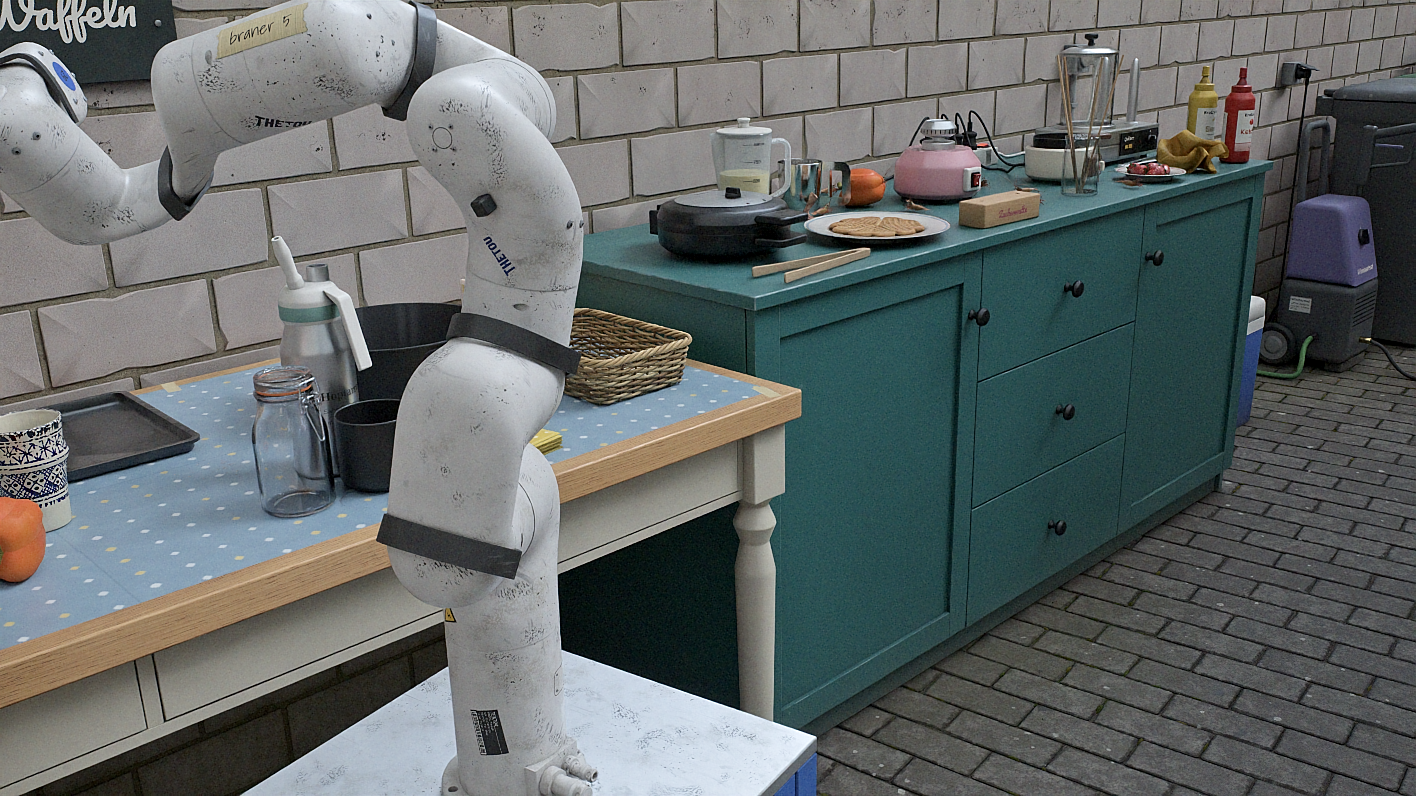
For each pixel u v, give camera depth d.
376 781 1.098
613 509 1.581
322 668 1.335
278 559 1.254
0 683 1.068
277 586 1.232
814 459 2.042
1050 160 2.719
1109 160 2.977
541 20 2.198
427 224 2.125
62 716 1.150
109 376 1.815
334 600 1.325
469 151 0.848
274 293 1.960
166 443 1.585
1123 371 2.716
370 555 1.299
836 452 2.079
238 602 1.207
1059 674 2.441
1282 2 4.252
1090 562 2.871
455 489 0.878
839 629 2.192
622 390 1.684
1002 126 3.251
